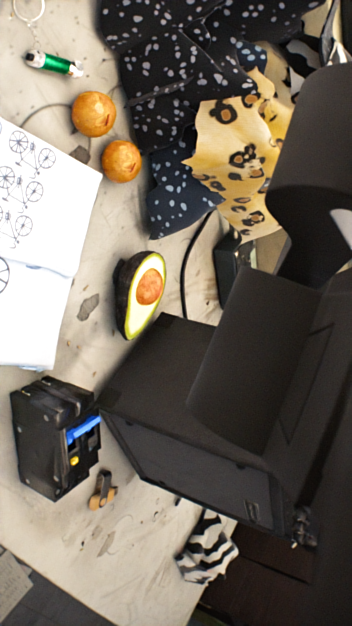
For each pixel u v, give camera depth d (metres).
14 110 0.337
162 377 0.476
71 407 0.360
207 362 0.052
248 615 0.946
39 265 0.372
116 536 0.574
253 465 0.372
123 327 0.471
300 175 0.051
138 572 0.653
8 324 0.352
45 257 0.373
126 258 0.504
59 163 0.366
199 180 0.446
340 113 0.051
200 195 0.471
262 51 0.397
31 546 0.422
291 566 1.022
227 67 0.402
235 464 0.391
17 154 0.329
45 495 0.377
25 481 0.391
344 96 0.051
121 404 0.458
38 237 0.365
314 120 0.053
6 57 0.319
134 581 0.646
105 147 0.442
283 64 0.416
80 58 0.389
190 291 0.653
